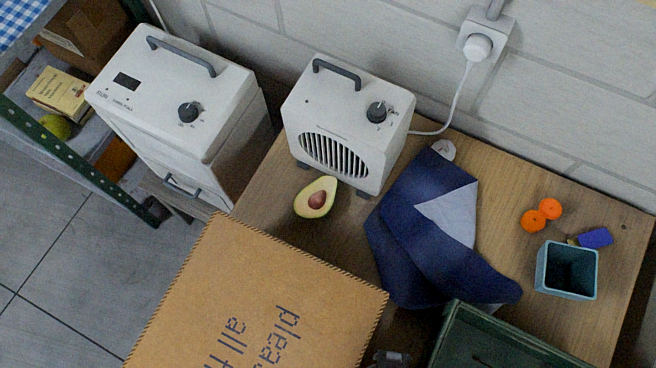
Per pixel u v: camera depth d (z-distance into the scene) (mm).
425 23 833
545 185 983
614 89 757
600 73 741
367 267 938
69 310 1787
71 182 1972
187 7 1202
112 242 1873
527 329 886
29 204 1945
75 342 1745
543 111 881
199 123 1022
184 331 740
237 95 1047
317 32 1015
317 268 766
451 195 968
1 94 1017
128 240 1874
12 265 1857
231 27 1182
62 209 1931
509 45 782
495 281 917
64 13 1167
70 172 1812
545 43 743
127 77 1070
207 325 742
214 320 744
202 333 738
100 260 1850
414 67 955
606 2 636
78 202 1939
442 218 962
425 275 910
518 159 1006
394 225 944
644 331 926
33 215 1927
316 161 968
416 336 889
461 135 1031
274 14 1040
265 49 1192
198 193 1321
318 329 733
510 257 934
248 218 984
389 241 938
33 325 1773
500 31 721
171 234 1875
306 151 952
